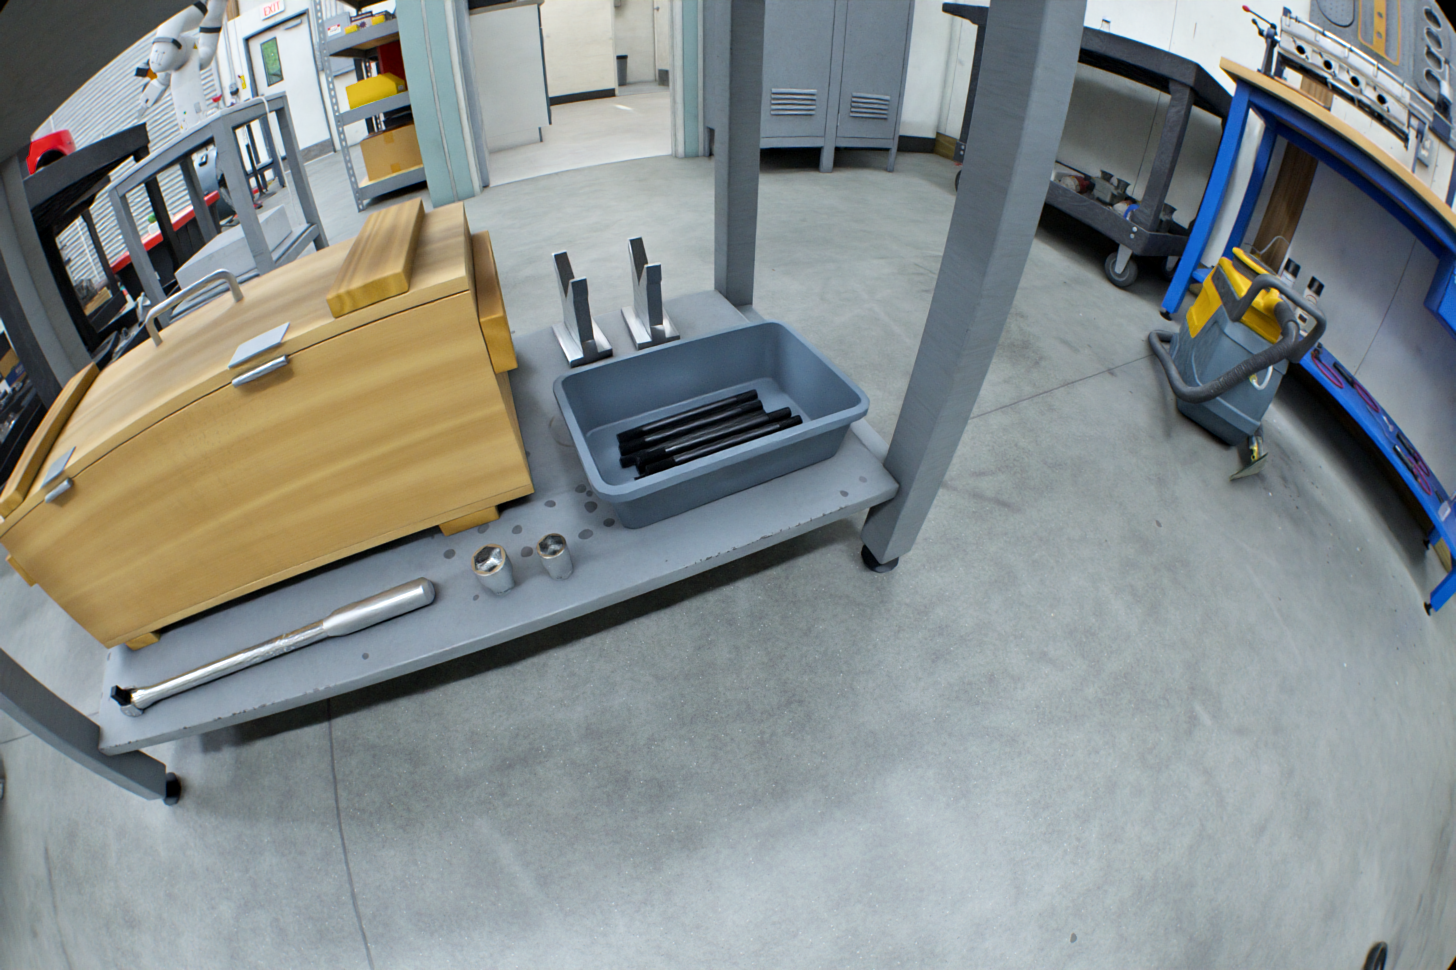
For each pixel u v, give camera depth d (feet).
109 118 6.397
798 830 1.438
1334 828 0.922
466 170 5.632
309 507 1.215
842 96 5.569
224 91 9.807
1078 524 2.265
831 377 1.740
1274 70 1.979
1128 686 1.682
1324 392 3.376
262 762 1.393
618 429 1.870
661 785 1.536
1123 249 4.191
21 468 0.566
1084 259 4.952
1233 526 2.240
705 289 3.733
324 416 1.076
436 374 1.166
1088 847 1.283
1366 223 2.012
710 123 6.342
